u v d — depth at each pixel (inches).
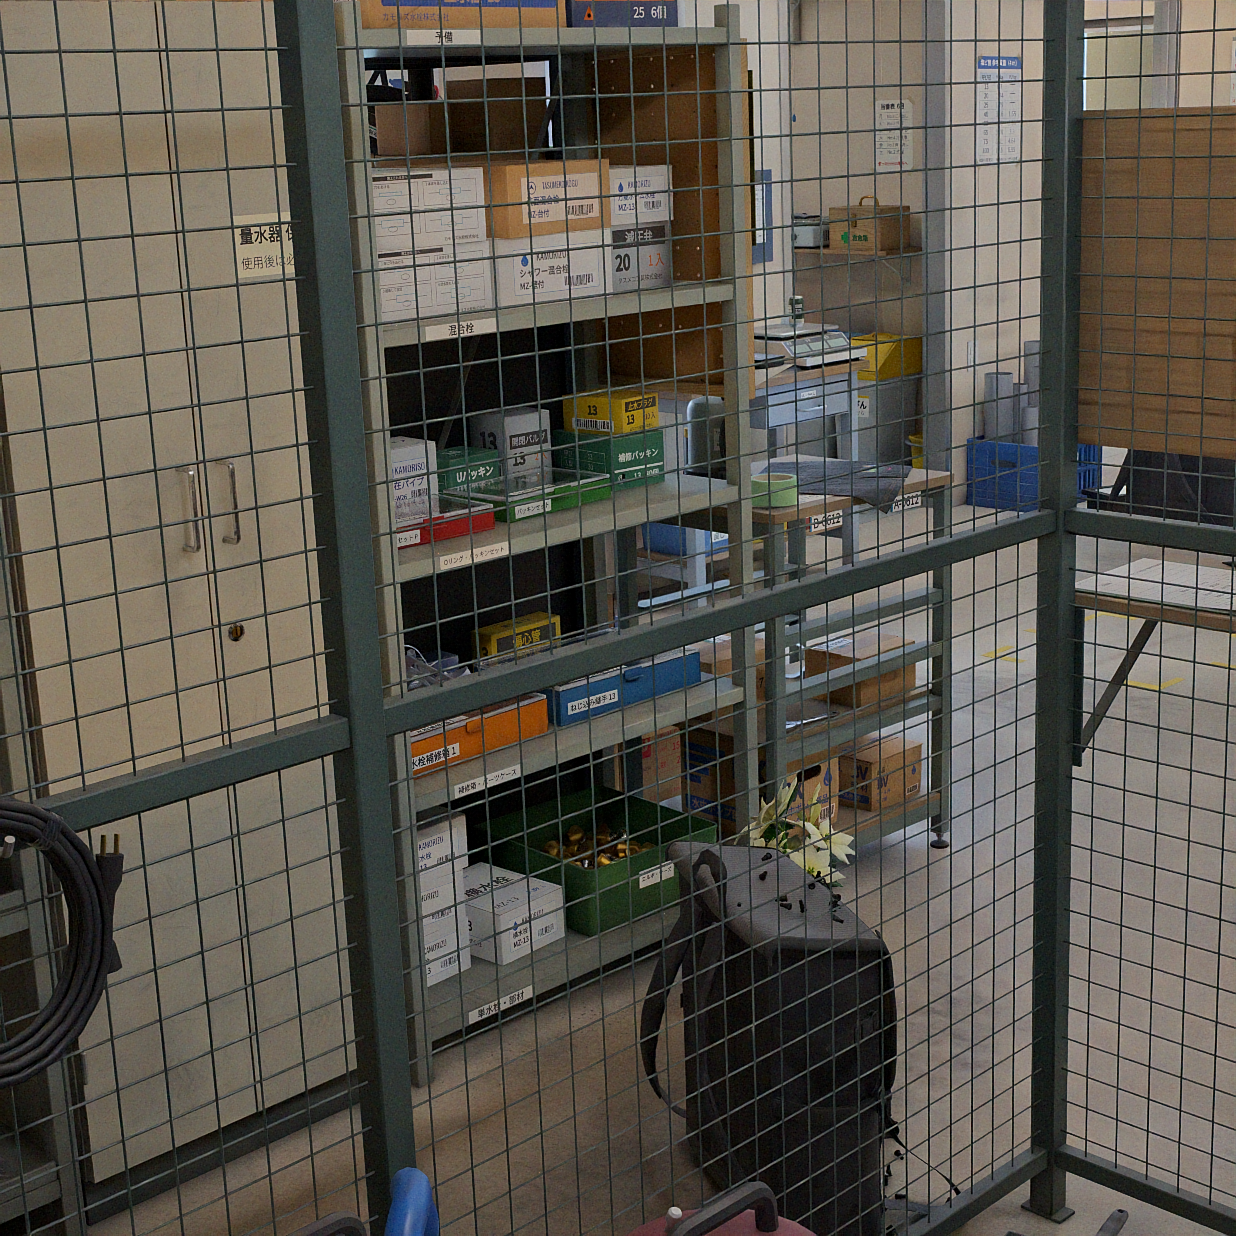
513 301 135.31
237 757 71.85
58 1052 65.23
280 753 73.17
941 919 160.63
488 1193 122.70
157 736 117.63
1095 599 107.29
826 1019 110.50
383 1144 79.33
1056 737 110.09
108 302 111.23
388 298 127.51
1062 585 108.05
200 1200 123.25
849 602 262.51
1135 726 206.97
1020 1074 134.81
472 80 153.83
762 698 168.67
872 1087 112.44
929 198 308.57
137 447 113.87
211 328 116.16
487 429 150.37
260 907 124.78
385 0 123.34
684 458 252.51
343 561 73.57
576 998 149.07
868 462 174.17
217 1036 123.90
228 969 123.74
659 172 145.98
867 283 345.57
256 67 115.72
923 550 99.19
